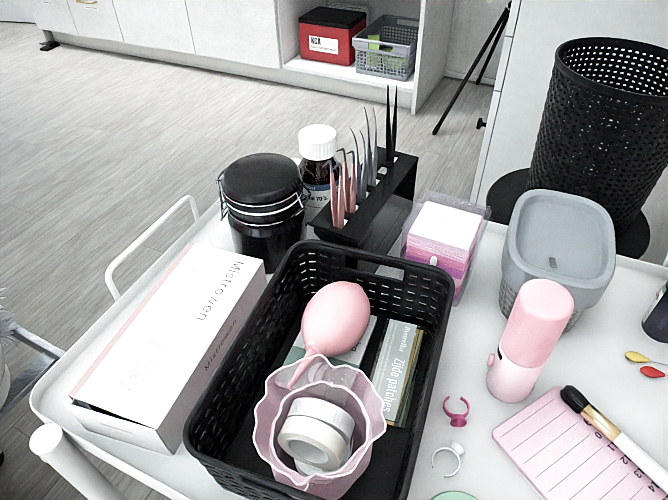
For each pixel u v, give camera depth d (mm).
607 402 358
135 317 374
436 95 2185
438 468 325
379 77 2060
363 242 399
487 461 328
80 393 324
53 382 376
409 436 324
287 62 2202
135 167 1789
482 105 2108
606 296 436
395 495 291
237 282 400
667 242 832
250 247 442
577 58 766
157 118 2073
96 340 409
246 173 423
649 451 328
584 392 365
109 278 409
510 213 844
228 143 1901
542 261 378
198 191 1667
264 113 2082
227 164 1789
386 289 399
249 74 2363
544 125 750
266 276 463
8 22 3231
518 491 312
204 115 2082
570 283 348
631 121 625
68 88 2342
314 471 306
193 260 420
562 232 403
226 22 2143
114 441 342
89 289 1334
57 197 1661
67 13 2558
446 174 1716
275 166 430
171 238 1488
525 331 303
